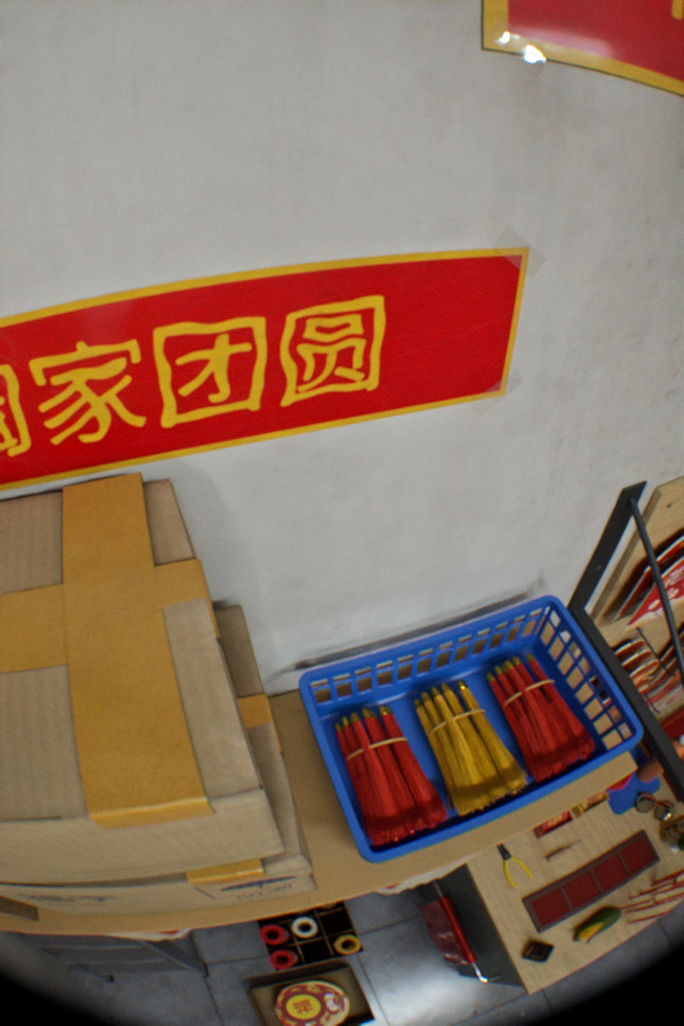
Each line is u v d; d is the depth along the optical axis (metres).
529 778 0.499
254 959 1.425
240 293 0.317
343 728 0.541
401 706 0.585
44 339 0.295
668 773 0.502
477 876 1.109
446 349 0.384
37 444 0.332
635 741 0.437
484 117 0.292
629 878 0.995
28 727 0.197
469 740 0.507
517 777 0.476
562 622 0.576
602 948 0.836
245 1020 1.168
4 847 0.184
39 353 0.299
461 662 0.605
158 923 0.372
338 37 0.244
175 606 0.254
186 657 0.233
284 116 0.265
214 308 0.318
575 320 0.407
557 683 0.583
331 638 0.562
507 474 0.489
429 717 0.572
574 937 0.887
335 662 0.596
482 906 1.085
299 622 0.528
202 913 0.387
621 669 0.625
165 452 0.366
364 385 0.382
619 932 0.865
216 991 1.280
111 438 0.347
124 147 0.251
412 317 0.361
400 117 0.281
